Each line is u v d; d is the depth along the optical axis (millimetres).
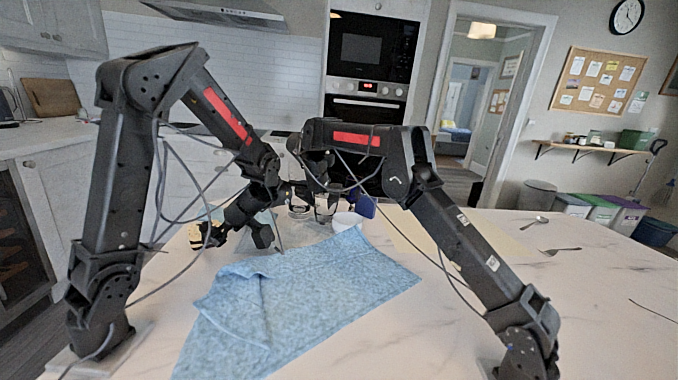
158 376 365
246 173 577
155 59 320
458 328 494
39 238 1380
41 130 1598
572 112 2727
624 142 2806
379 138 460
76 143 1570
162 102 333
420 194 442
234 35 2204
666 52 2614
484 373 404
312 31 2253
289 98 2424
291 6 2174
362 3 1679
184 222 477
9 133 1464
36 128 1633
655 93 2759
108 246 343
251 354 400
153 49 371
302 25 2230
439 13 2297
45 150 1368
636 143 2716
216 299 480
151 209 2047
